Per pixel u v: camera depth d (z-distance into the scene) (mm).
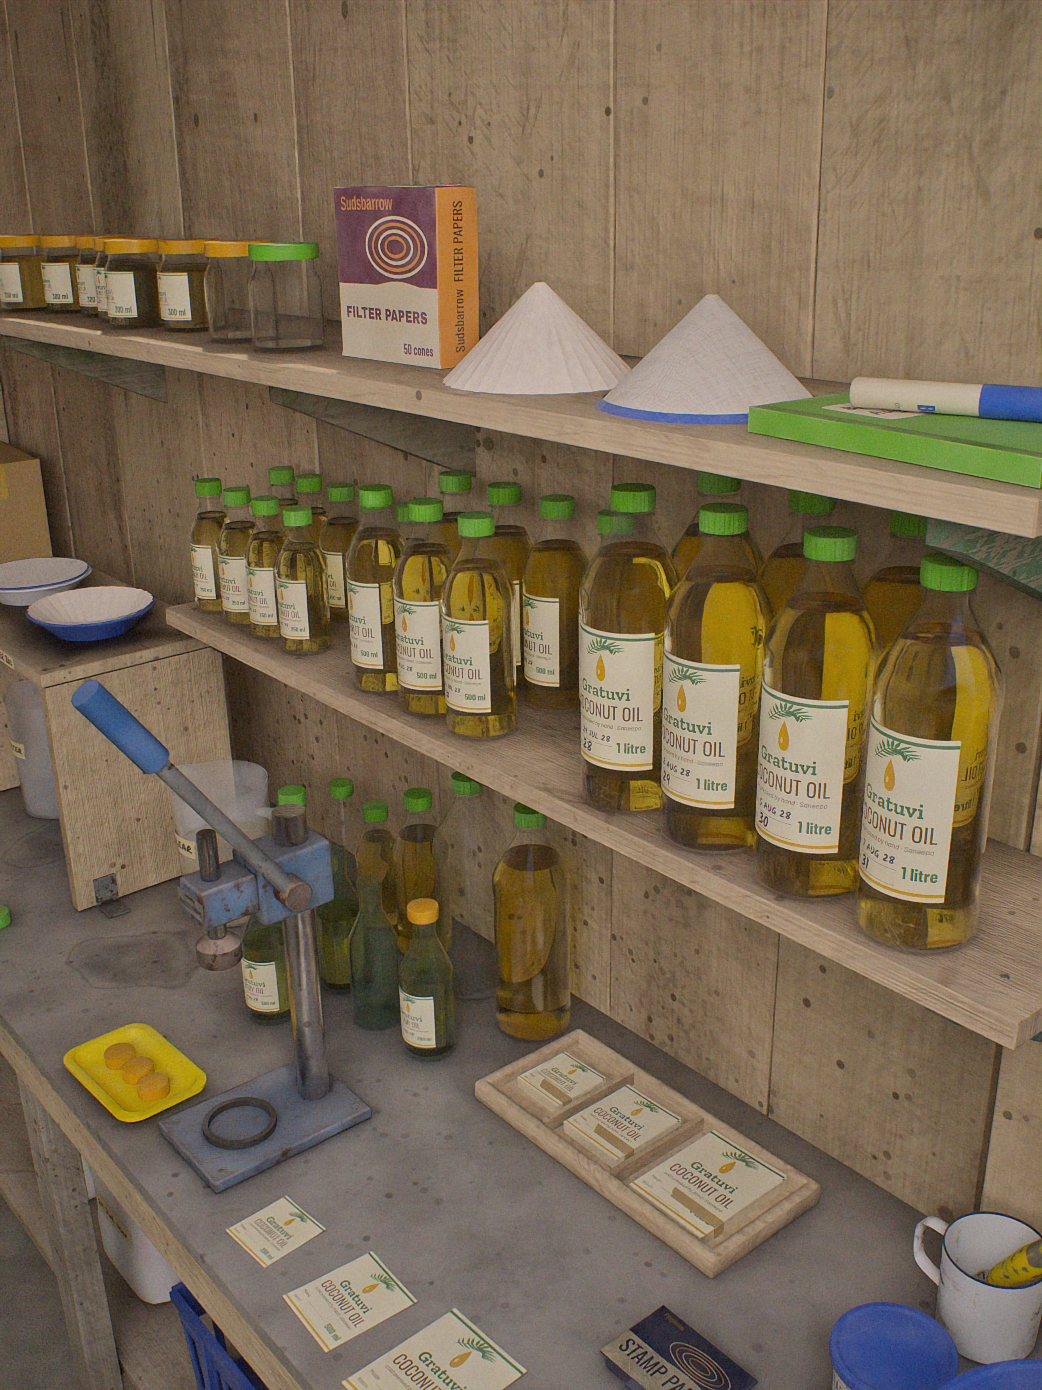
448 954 1728
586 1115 1396
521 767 1268
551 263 1362
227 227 1840
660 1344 1119
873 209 1062
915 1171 1276
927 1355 1044
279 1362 1160
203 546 1697
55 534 2628
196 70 1805
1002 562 828
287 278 1753
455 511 1590
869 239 1072
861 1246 1241
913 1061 1246
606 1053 1493
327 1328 1161
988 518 743
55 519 2609
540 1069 1470
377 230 1250
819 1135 1367
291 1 1600
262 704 2105
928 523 810
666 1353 1110
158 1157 1373
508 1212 1293
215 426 2004
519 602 1416
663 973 1499
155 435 2171
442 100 1431
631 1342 1121
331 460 1777
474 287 1232
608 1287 1202
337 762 1963
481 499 1546
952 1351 1044
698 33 1151
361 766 1910
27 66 2223
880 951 957
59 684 1736
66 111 2147
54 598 1914
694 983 1462
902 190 1038
